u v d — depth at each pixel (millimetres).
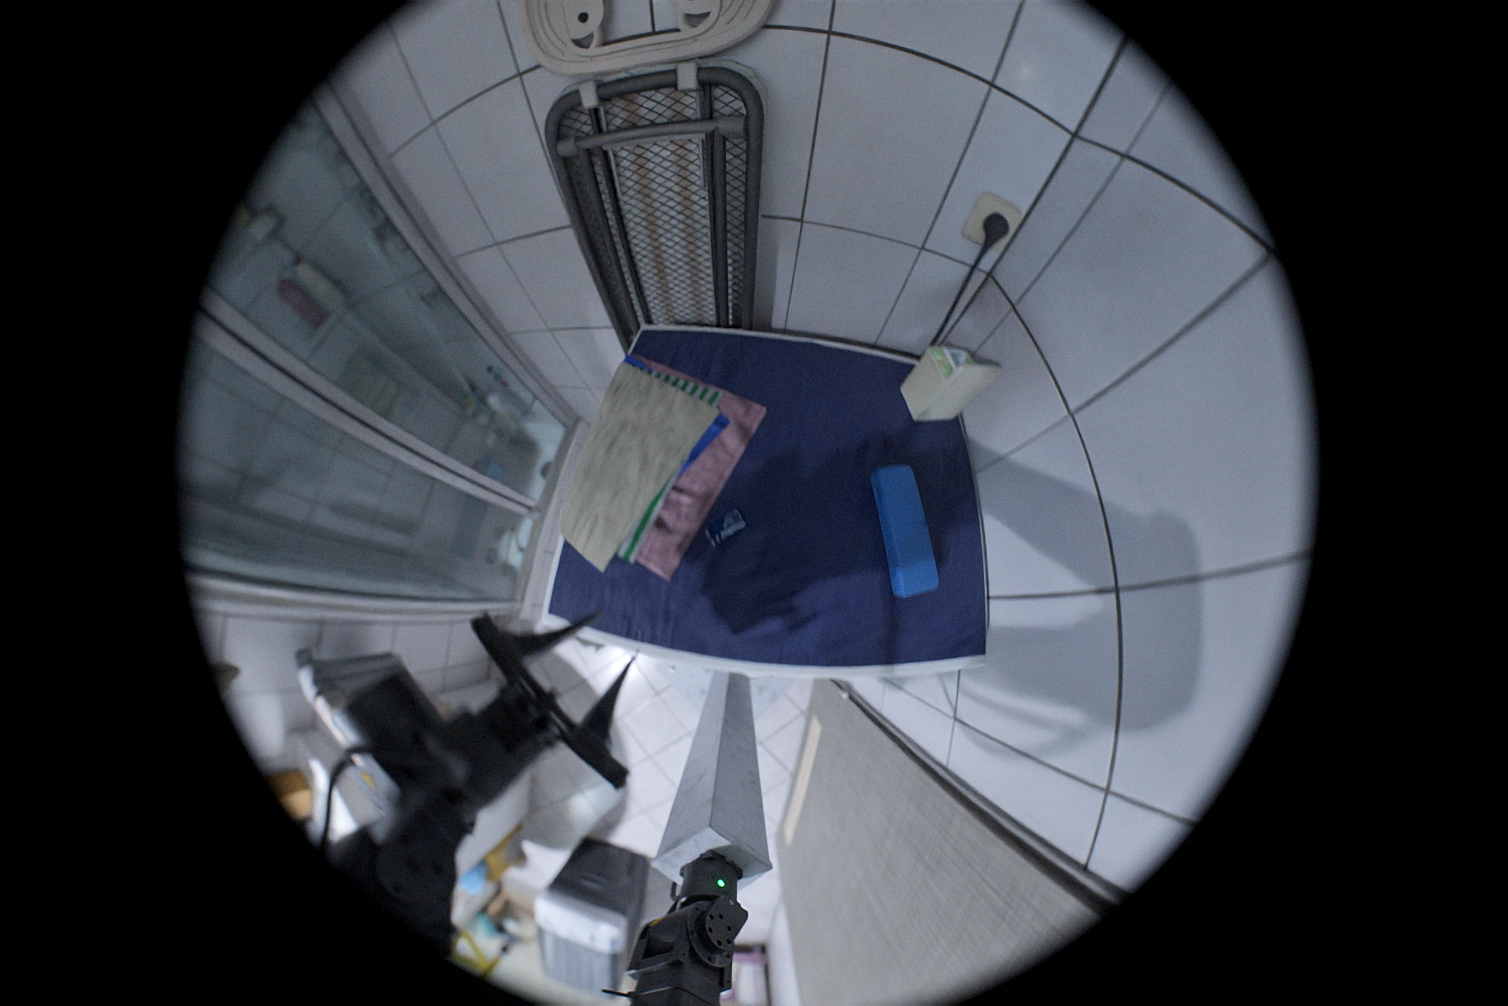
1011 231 246
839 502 341
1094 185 109
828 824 402
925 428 391
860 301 455
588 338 615
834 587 300
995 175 196
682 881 123
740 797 251
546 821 559
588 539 309
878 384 421
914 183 249
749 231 323
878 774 358
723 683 677
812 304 482
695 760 349
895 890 149
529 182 264
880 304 451
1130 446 138
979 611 282
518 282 447
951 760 249
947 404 353
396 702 69
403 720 66
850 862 264
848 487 350
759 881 509
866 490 348
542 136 204
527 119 175
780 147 243
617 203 306
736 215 332
